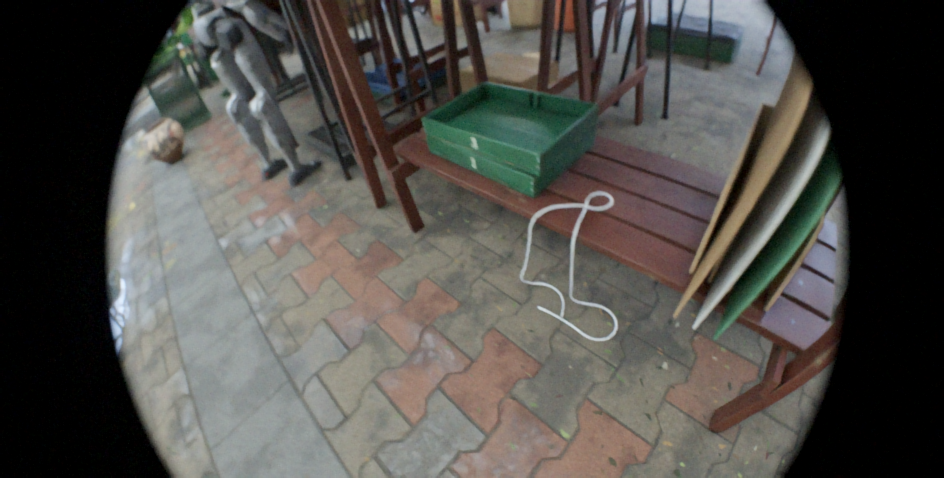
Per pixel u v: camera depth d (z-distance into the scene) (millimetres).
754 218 459
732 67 1816
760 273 408
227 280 1139
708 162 1197
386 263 1076
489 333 846
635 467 595
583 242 671
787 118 315
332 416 752
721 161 1191
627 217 685
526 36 2692
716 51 1861
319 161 1616
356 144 1066
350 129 1024
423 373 798
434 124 883
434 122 880
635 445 622
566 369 753
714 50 1868
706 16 2714
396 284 1007
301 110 2276
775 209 347
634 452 614
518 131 871
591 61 1374
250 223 1369
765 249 443
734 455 568
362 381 805
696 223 645
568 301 877
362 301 981
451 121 972
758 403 480
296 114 2231
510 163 772
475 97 1022
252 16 1019
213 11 1056
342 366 841
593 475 599
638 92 1348
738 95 1550
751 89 1590
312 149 1774
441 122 958
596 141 903
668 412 652
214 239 1335
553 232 1061
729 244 481
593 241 653
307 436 725
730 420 551
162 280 1207
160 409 801
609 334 795
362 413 749
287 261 1158
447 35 1118
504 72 1499
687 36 1943
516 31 2855
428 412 732
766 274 378
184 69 2525
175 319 1041
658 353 743
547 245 1026
